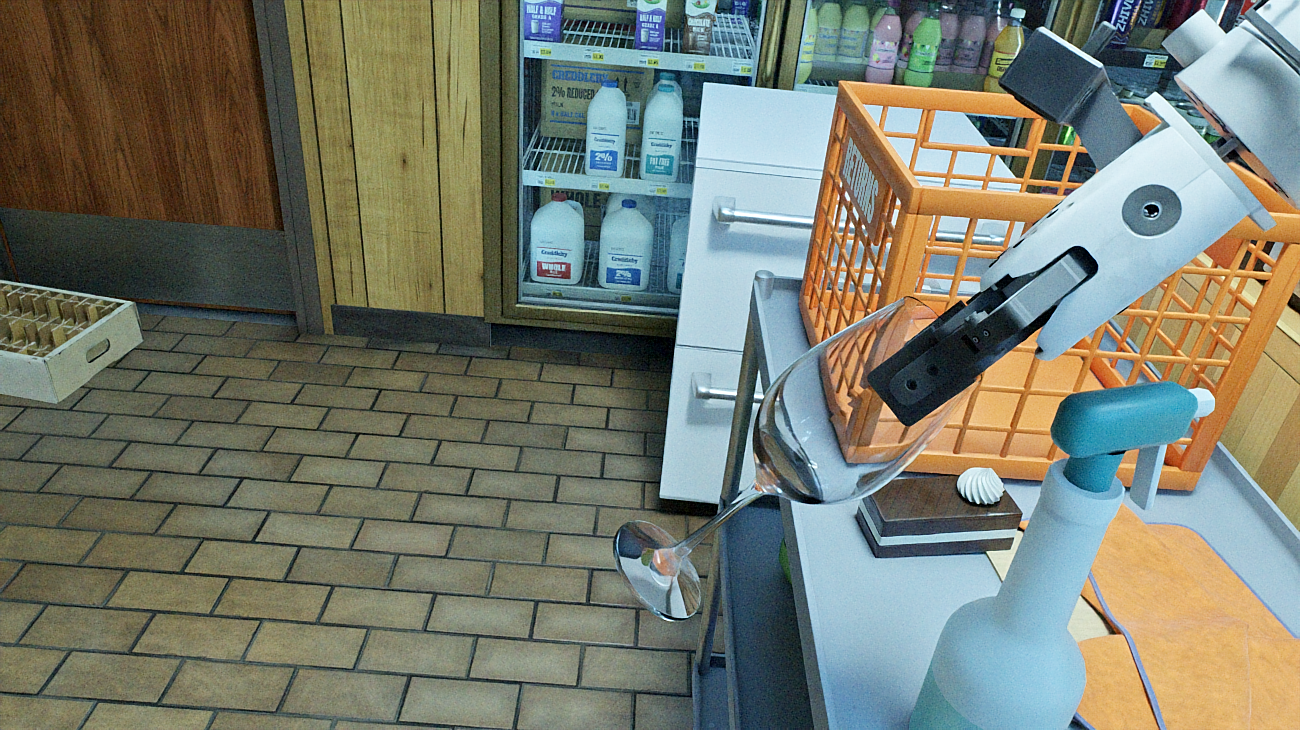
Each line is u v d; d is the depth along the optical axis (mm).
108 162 2464
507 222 2421
